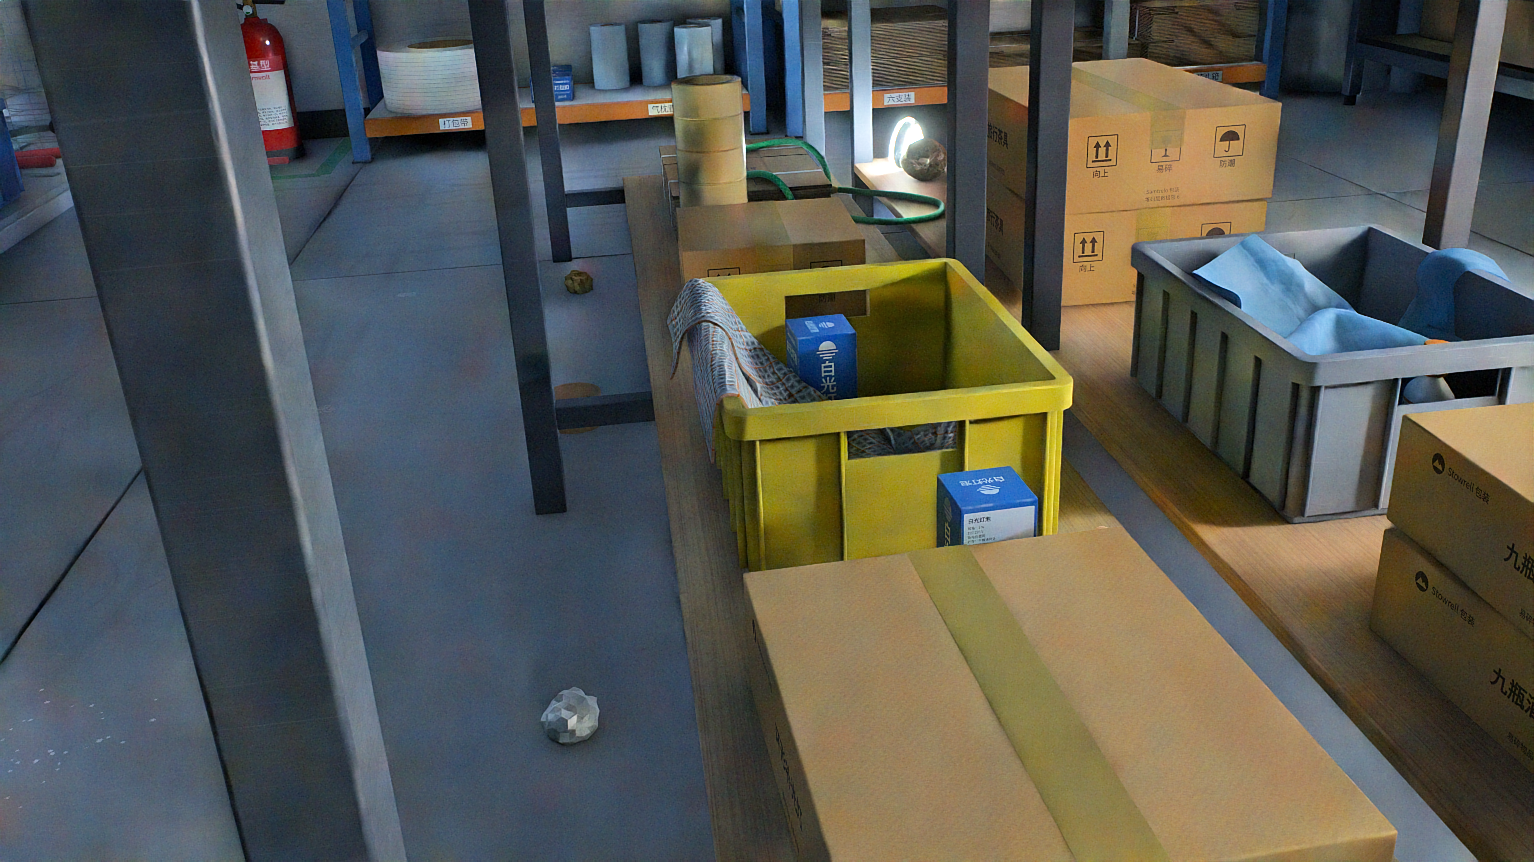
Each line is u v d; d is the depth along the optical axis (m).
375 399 2.060
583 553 1.566
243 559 0.370
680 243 1.733
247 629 0.378
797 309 1.738
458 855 1.094
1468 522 0.929
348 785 0.403
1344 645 1.036
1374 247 1.508
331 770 0.400
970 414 1.109
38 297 2.666
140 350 0.343
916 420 1.104
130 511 1.728
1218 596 1.413
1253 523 1.226
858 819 0.726
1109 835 0.705
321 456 0.394
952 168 1.569
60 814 1.165
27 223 2.893
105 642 1.429
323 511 0.390
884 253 2.110
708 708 0.997
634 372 2.118
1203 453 1.370
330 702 0.391
